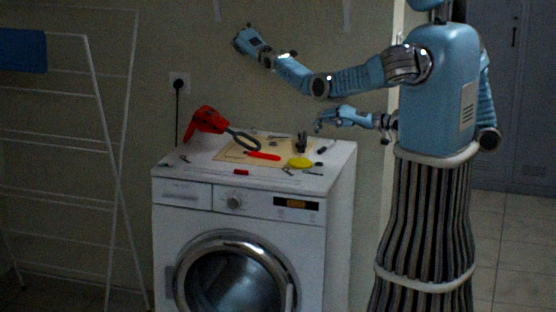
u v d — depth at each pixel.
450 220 2.736
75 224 3.856
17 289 3.980
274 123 3.456
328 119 2.983
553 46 4.796
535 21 4.779
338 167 3.125
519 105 4.955
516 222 4.776
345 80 2.689
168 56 3.481
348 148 3.303
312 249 3.008
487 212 4.894
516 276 4.203
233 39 3.137
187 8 3.396
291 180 3.003
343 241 3.332
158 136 3.607
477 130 2.908
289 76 2.930
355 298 3.610
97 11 3.499
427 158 2.675
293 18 3.300
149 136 3.618
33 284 4.016
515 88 4.930
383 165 3.394
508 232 4.658
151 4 3.429
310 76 2.841
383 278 2.858
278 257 3.024
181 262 3.108
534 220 4.803
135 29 3.356
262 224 3.027
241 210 3.026
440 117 2.607
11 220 3.945
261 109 3.451
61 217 3.864
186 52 3.456
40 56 3.035
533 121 4.962
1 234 3.899
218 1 3.350
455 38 2.564
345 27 3.255
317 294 3.059
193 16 3.400
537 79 4.879
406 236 2.787
